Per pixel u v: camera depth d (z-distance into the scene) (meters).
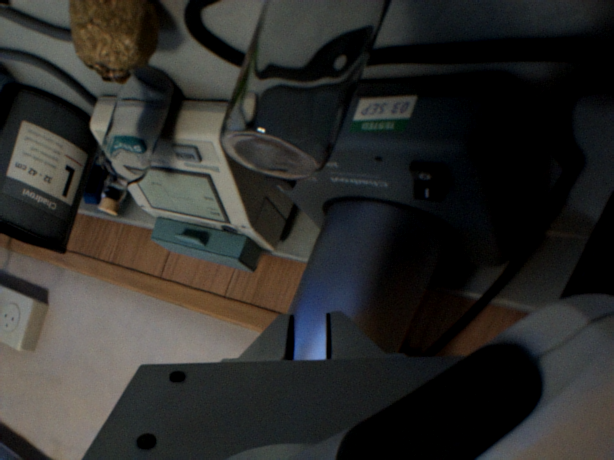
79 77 0.416
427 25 0.227
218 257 0.494
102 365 0.695
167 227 0.525
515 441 0.059
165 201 0.481
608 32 0.197
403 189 0.307
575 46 0.202
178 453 0.149
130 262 0.667
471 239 0.345
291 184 0.323
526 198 0.346
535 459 0.058
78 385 0.721
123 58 0.281
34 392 0.778
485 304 0.397
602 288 0.157
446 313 0.438
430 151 0.254
